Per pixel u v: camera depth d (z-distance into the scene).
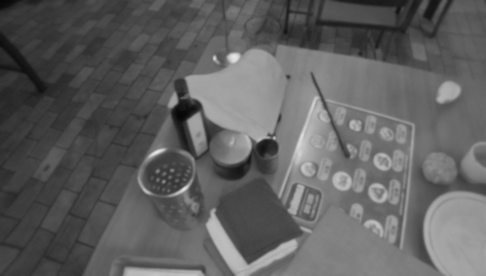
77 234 1.210
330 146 0.548
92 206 1.286
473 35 2.000
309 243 0.440
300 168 0.521
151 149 0.553
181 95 0.411
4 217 1.257
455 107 0.603
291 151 0.544
